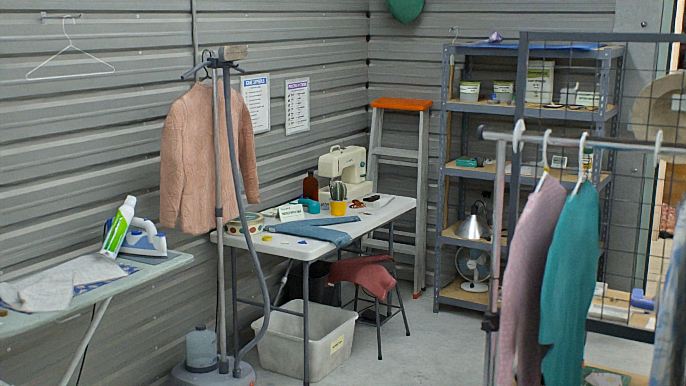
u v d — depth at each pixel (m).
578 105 4.251
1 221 2.781
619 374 2.600
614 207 4.450
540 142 1.952
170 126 3.078
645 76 4.226
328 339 3.830
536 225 1.912
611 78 4.315
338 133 4.827
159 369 3.626
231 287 4.040
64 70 2.940
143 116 3.328
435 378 3.882
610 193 4.397
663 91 2.179
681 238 1.674
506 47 4.099
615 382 2.508
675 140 2.112
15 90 2.765
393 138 5.076
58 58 2.933
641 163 4.327
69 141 3.012
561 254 1.803
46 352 3.031
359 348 4.215
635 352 4.199
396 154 4.895
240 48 3.161
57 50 2.901
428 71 4.856
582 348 2.152
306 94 4.434
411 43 4.878
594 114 3.999
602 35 2.144
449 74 4.790
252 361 4.055
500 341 1.865
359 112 5.054
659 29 4.144
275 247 3.574
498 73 4.632
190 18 3.539
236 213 3.509
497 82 4.422
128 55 3.237
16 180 2.814
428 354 4.149
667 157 2.225
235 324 3.920
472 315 4.678
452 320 4.601
